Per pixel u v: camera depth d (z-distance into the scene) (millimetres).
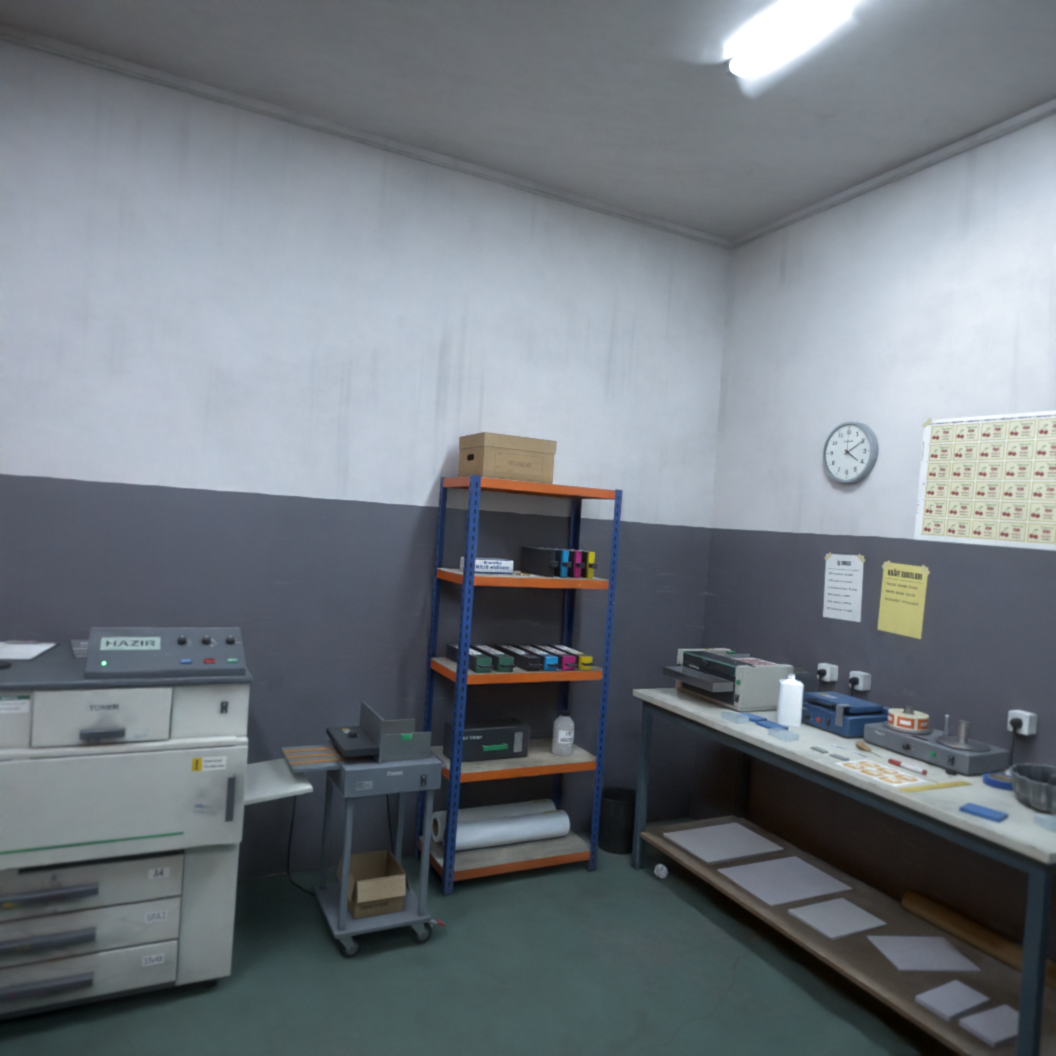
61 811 2227
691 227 4218
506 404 3769
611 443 4052
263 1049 2272
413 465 3566
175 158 3072
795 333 3881
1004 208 2957
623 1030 2472
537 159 3556
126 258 3007
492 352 3725
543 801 3826
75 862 2306
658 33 2599
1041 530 2765
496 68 2864
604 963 2846
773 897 3071
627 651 4148
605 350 4014
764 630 3951
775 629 3884
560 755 3635
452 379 3637
